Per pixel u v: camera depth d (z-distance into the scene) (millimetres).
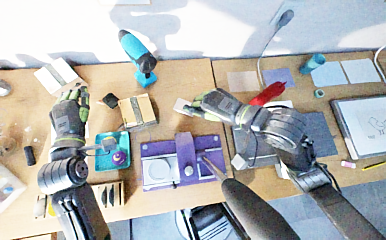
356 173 626
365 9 553
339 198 333
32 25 446
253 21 538
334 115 688
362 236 282
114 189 490
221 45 636
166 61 660
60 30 474
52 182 254
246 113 282
